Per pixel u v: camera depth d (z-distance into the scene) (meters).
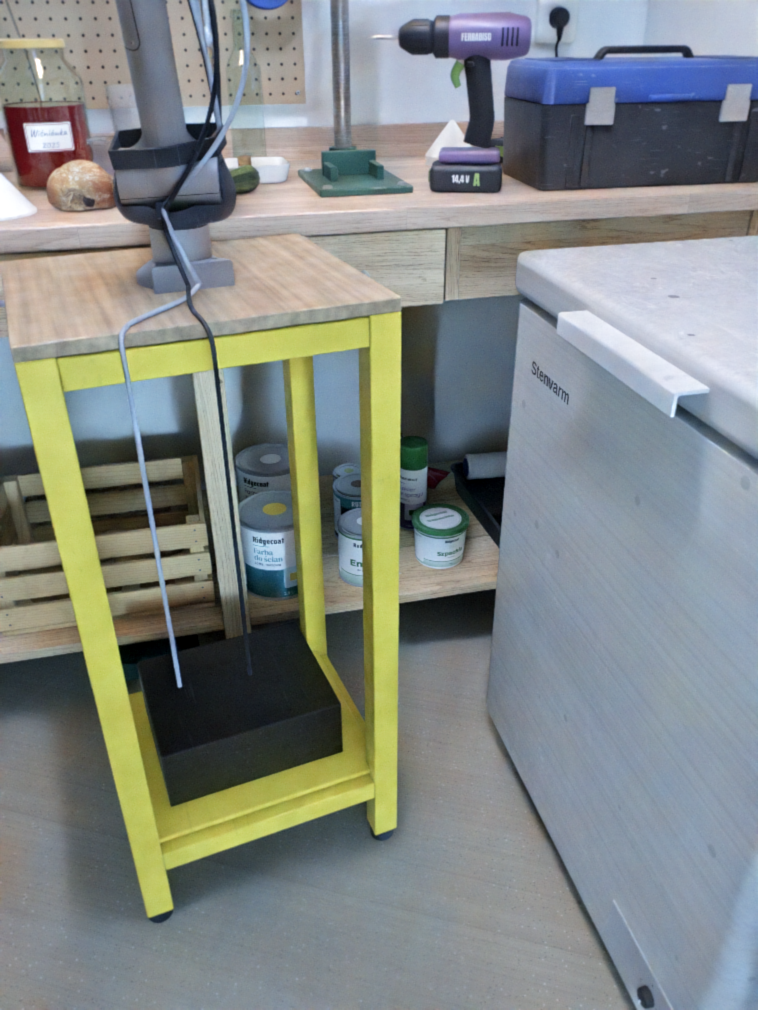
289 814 1.178
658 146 1.295
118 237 1.121
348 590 1.593
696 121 1.285
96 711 1.546
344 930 1.167
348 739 1.278
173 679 1.250
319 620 1.430
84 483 1.649
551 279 0.999
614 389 0.888
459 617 1.784
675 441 0.787
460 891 1.218
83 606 0.887
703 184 1.345
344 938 1.156
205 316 0.808
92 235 1.112
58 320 0.800
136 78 0.789
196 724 1.169
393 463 0.959
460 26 1.183
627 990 1.091
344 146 1.394
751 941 0.788
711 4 1.473
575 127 1.253
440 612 1.800
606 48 1.295
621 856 1.015
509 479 1.228
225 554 1.440
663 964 0.944
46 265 0.988
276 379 1.866
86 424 1.814
